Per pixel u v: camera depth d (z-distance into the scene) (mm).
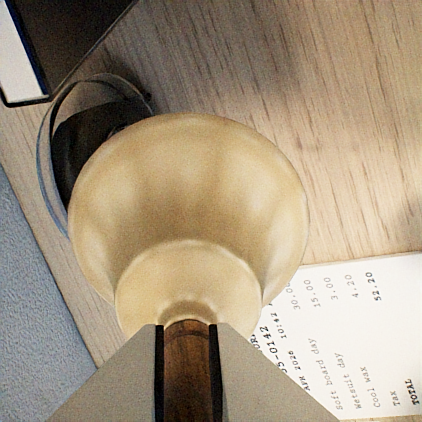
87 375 575
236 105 445
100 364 577
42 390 534
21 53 336
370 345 499
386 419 530
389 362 502
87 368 575
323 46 414
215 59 434
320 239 474
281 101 436
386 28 400
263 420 199
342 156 443
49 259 539
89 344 569
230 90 441
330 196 458
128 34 441
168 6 426
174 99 453
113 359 231
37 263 538
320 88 427
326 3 402
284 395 211
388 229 458
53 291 550
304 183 458
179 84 448
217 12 421
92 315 554
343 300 487
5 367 506
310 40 415
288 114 439
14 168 509
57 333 551
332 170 449
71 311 558
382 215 455
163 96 454
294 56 421
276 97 436
